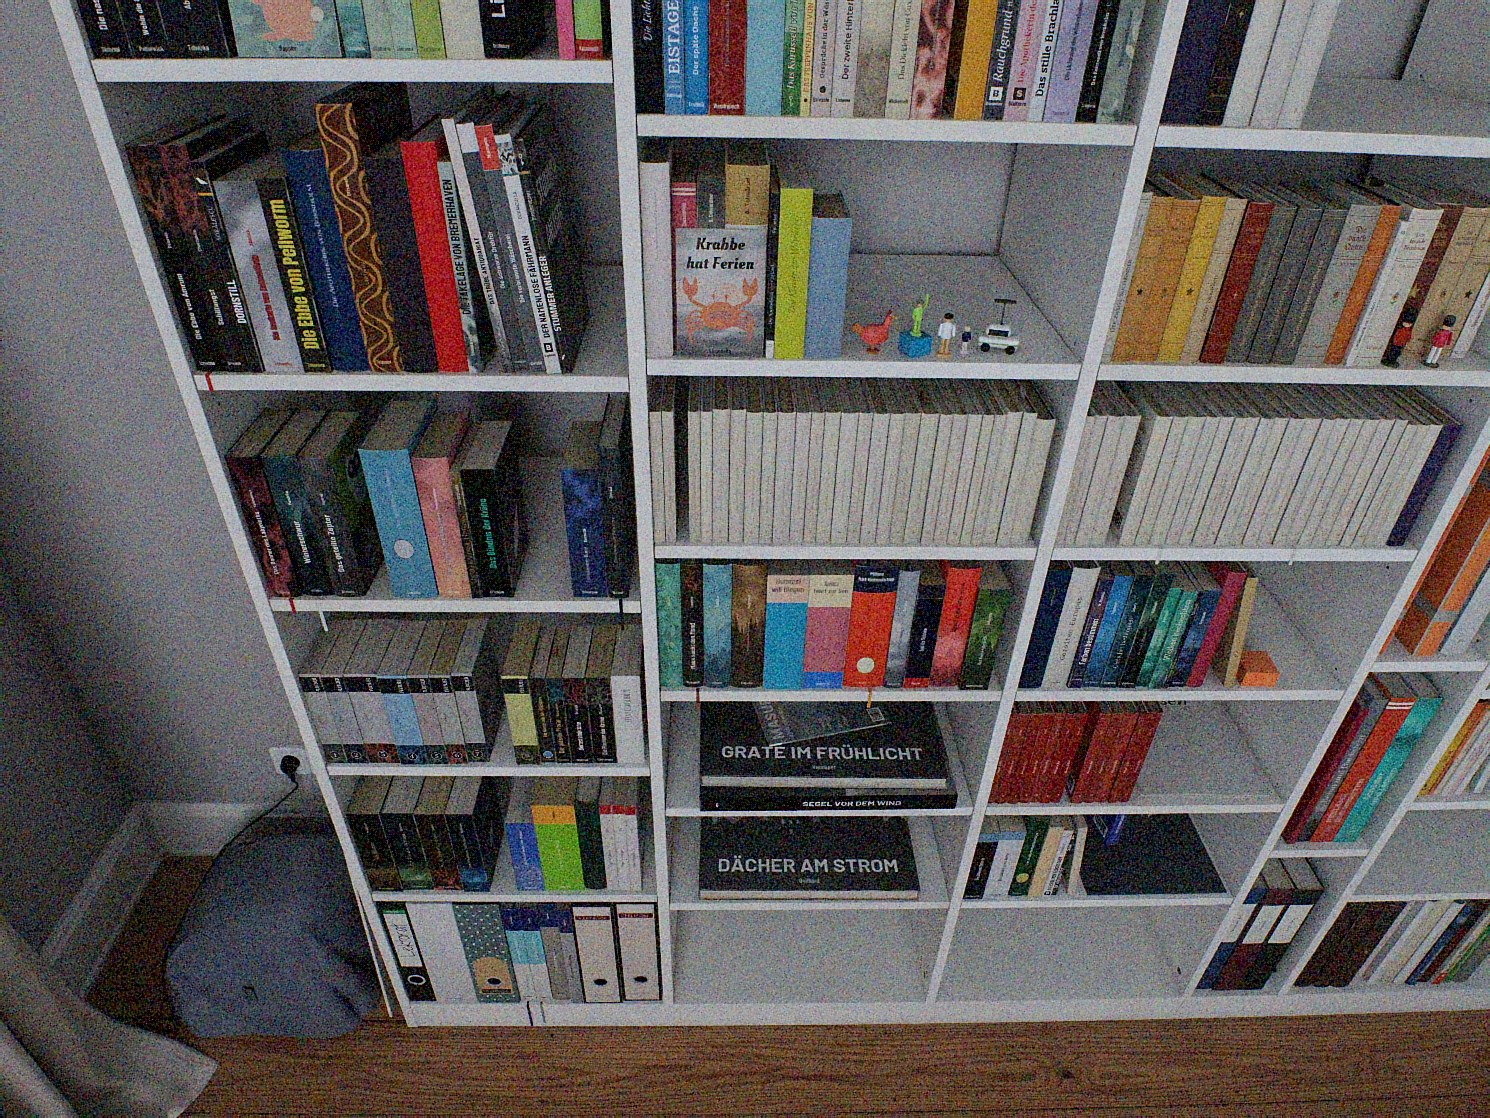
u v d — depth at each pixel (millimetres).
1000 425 1104
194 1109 1703
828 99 898
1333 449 1131
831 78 887
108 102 887
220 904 1773
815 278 1001
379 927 1647
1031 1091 1762
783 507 1166
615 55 865
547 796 1498
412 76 873
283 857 1831
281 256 974
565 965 1729
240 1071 1762
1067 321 1099
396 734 1381
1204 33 872
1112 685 1352
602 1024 1850
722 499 1159
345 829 1492
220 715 1928
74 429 1544
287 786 2056
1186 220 971
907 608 1260
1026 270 1246
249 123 1038
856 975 1862
